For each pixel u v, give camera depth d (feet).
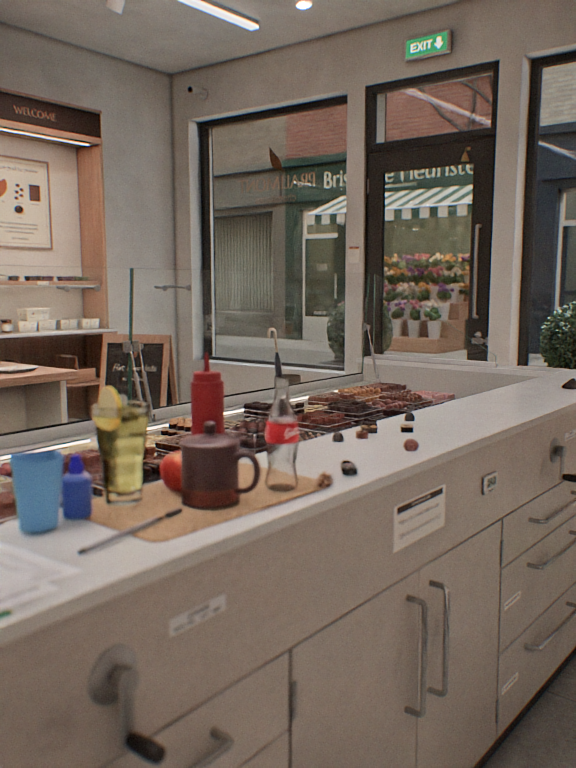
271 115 19.933
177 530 3.210
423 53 16.474
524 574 6.196
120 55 19.704
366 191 17.972
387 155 17.526
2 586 2.603
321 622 3.878
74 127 17.969
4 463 5.906
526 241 16.062
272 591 3.530
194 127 21.417
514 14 15.323
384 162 17.593
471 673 5.478
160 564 2.879
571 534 7.112
